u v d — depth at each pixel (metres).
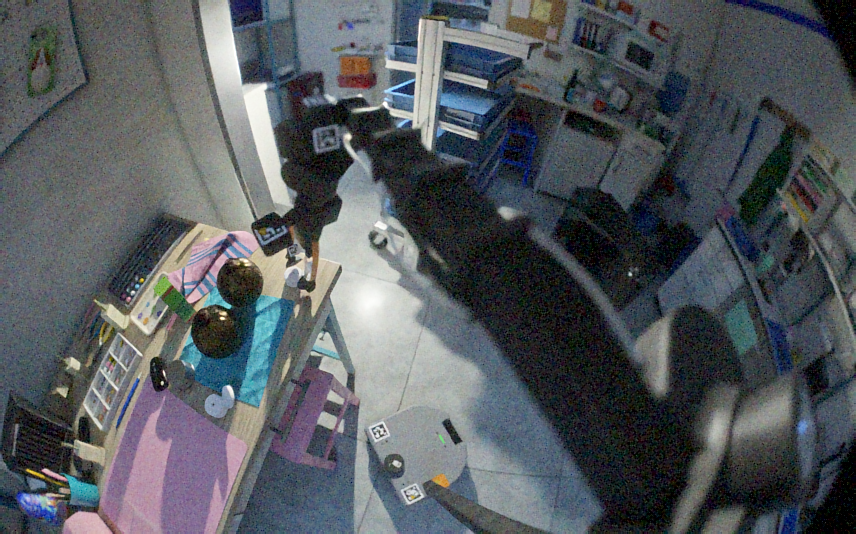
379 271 1.543
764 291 0.532
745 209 0.861
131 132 0.494
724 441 0.055
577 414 0.106
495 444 0.990
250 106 1.077
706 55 0.927
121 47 0.332
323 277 0.581
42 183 0.253
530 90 1.532
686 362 0.110
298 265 0.598
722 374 0.099
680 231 1.467
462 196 0.188
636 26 1.161
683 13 0.847
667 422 0.086
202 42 0.438
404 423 0.915
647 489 0.067
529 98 2.135
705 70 1.080
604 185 1.807
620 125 1.412
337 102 0.312
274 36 2.185
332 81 2.523
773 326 0.432
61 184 0.314
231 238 0.627
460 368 1.214
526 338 0.132
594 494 0.097
